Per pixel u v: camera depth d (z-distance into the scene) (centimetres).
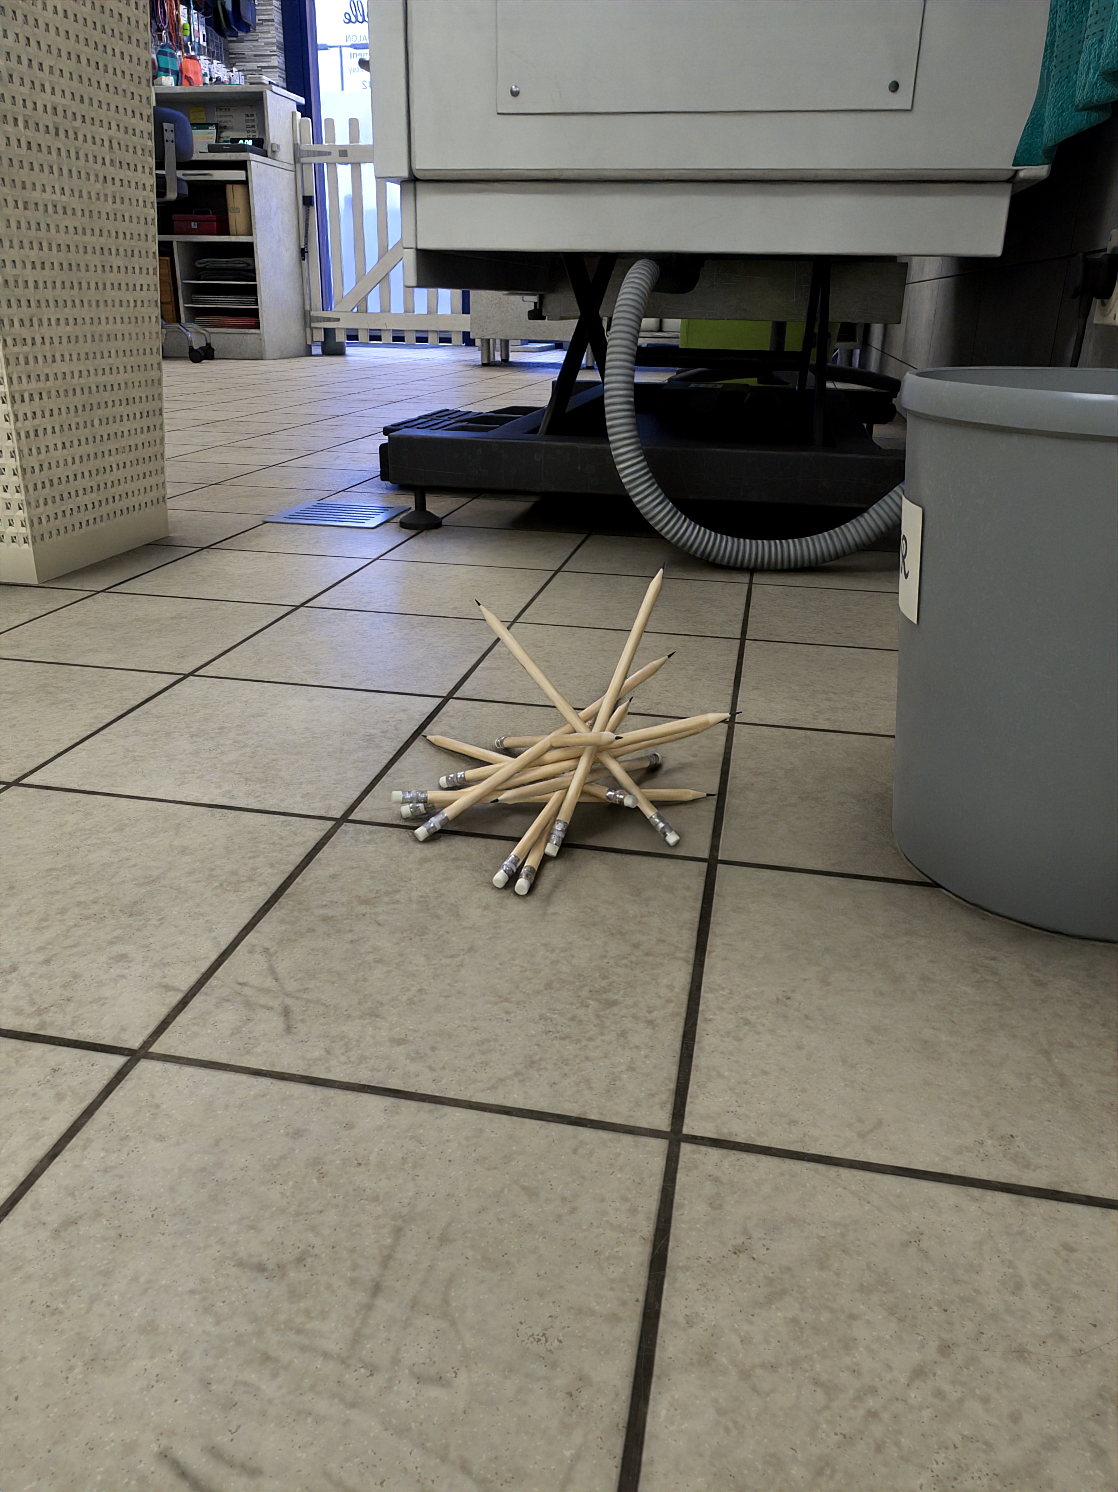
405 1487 26.4
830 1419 28.2
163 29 534.4
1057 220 135.3
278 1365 29.4
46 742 69.4
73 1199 34.6
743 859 56.6
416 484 132.4
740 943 49.1
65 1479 26.4
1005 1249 33.4
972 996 45.7
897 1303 31.6
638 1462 27.1
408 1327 30.5
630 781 58.9
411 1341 30.1
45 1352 29.6
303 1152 36.7
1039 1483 26.8
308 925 49.8
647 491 113.8
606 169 113.3
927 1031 43.4
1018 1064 41.7
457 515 144.3
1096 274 98.3
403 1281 31.9
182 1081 39.8
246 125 485.3
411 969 46.7
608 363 112.1
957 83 104.6
